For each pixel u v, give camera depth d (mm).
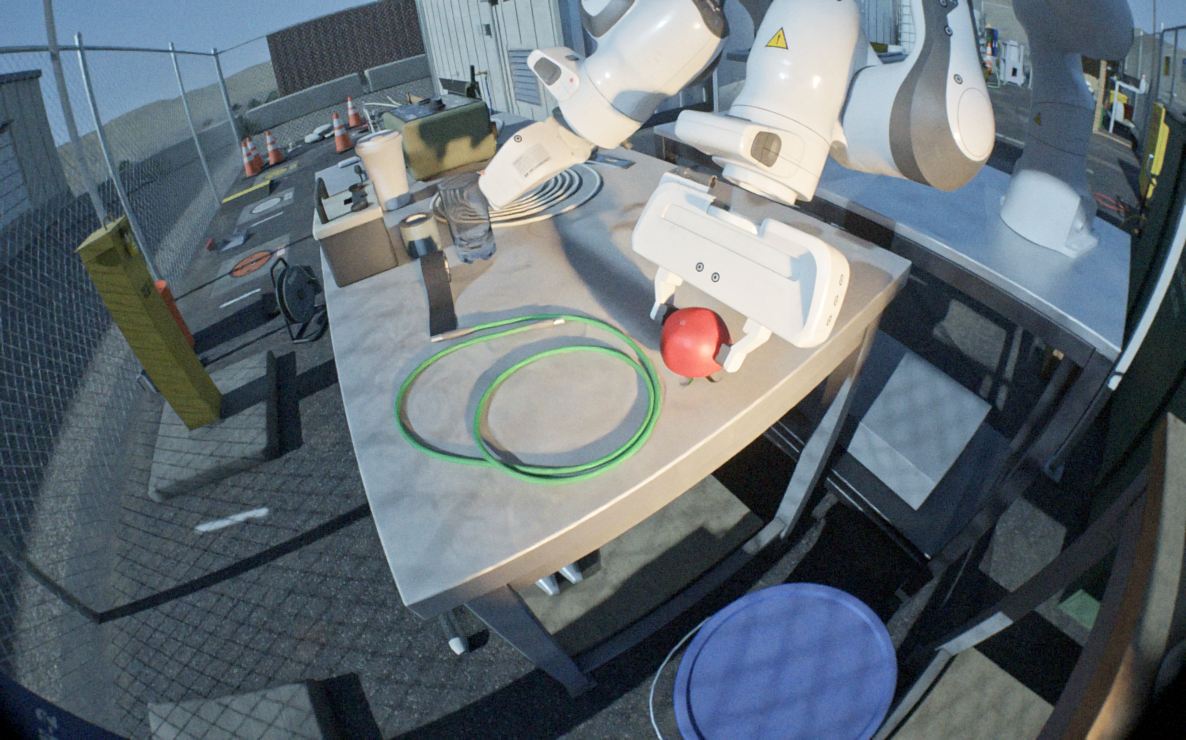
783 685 374
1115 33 200
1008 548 612
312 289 1943
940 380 798
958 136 225
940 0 220
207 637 647
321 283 2226
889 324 1415
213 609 728
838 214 624
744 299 329
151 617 634
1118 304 280
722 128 284
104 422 1330
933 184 260
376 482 332
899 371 855
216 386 1375
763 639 442
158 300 1128
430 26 5888
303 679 619
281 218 3262
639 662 687
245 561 887
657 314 404
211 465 1114
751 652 430
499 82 4459
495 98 4709
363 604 825
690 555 751
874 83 286
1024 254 410
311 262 2465
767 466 1063
